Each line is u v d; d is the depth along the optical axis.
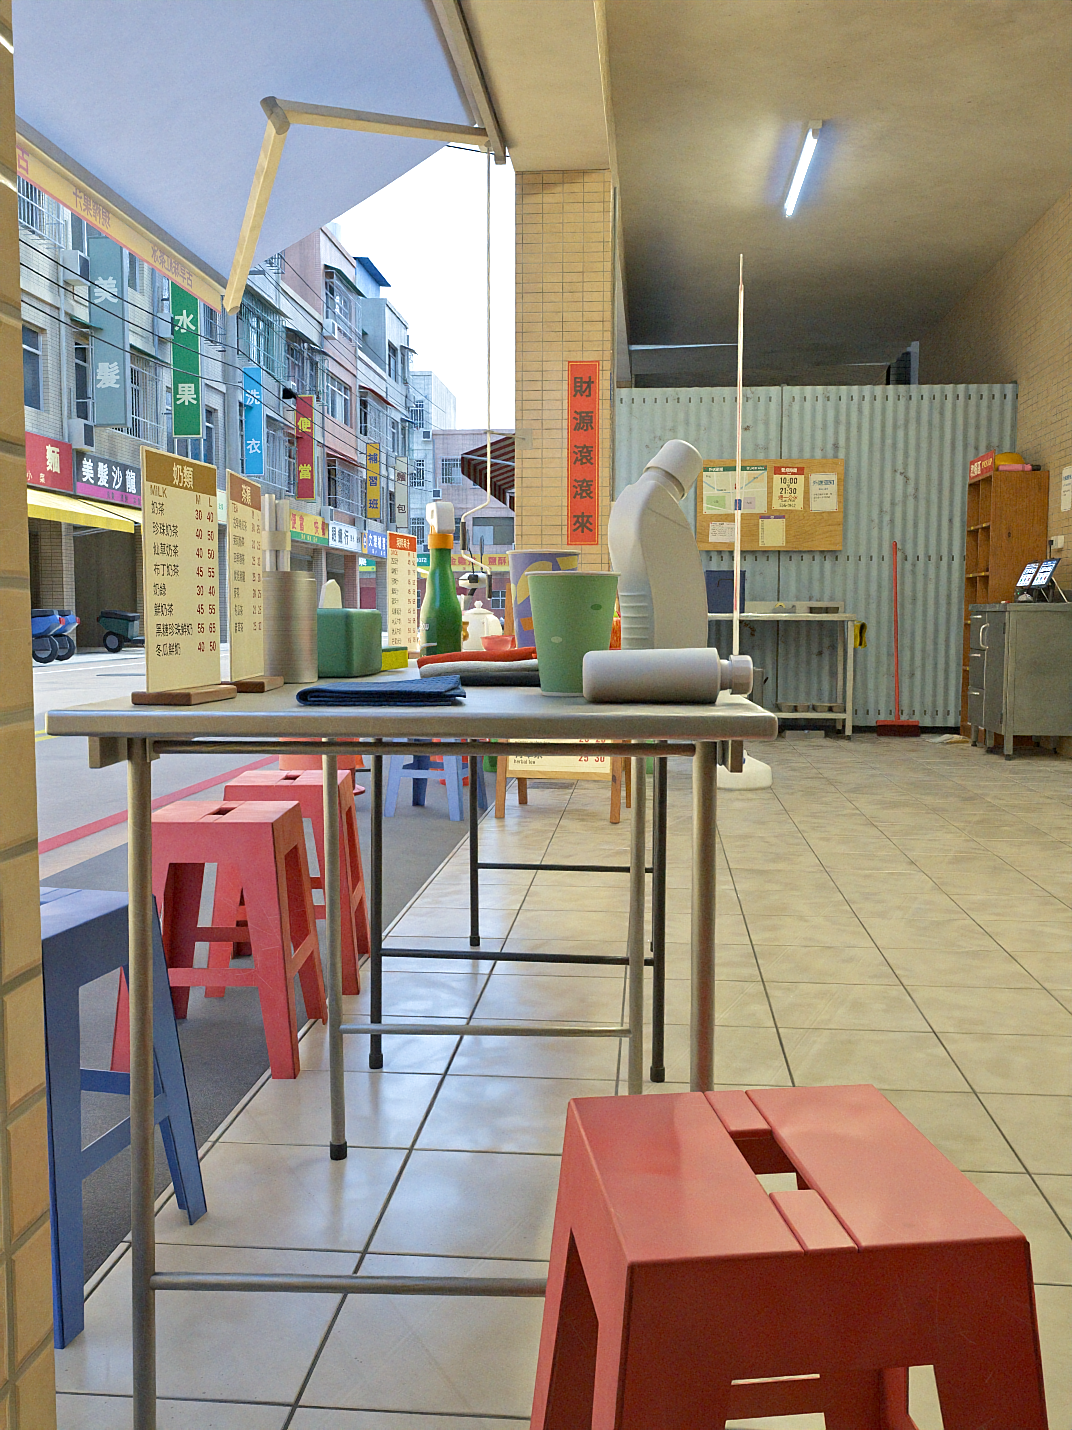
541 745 1.069
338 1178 1.747
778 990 2.626
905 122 6.158
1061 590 7.091
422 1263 1.520
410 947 2.956
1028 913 3.307
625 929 3.127
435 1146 1.853
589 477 5.819
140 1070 1.084
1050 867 3.908
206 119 4.202
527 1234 1.591
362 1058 2.217
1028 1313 0.716
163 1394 1.264
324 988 2.629
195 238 5.009
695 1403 0.691
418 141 5.235
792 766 6.475
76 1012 1.407
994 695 6.904
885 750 7.243
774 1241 0.709
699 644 1.265
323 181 5.080
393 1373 1.300
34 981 0.430
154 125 4.090
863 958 2.870
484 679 1.344
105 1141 1.442
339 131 4.757
